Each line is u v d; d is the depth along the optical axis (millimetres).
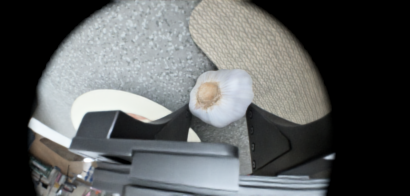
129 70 152
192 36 110
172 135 99
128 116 52
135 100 157
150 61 139
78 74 166
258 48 106
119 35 121
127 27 114
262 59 113
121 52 136
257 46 105
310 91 122
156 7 98
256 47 106
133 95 151
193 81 149
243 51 111
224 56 119
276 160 72
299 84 121
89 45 132
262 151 92
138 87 169
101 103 174
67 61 151
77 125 226
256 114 104
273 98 141
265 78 126
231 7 87
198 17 98
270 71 119
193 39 112
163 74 149
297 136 51
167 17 104
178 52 127
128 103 165
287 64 110
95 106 181
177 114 109
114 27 115
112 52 137
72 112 197
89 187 6229
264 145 88
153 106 159
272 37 96
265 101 146
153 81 159
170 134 95
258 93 140
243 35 101
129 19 108
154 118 180
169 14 102
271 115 88
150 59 138
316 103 130
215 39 109
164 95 172
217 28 102
